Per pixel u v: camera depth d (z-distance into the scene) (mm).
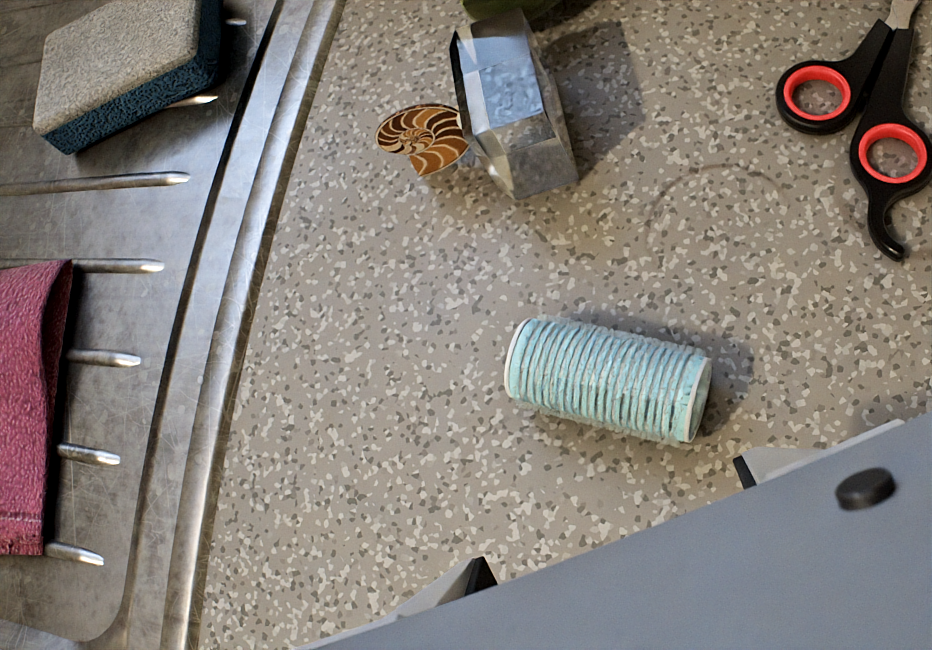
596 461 325
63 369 379
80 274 394
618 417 307
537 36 387
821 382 322
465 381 341
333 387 349
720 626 80
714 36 373
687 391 298
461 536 323
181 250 387
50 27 461
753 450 172
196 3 395
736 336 332
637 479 321
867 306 328
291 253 371
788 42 368
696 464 320
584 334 315
